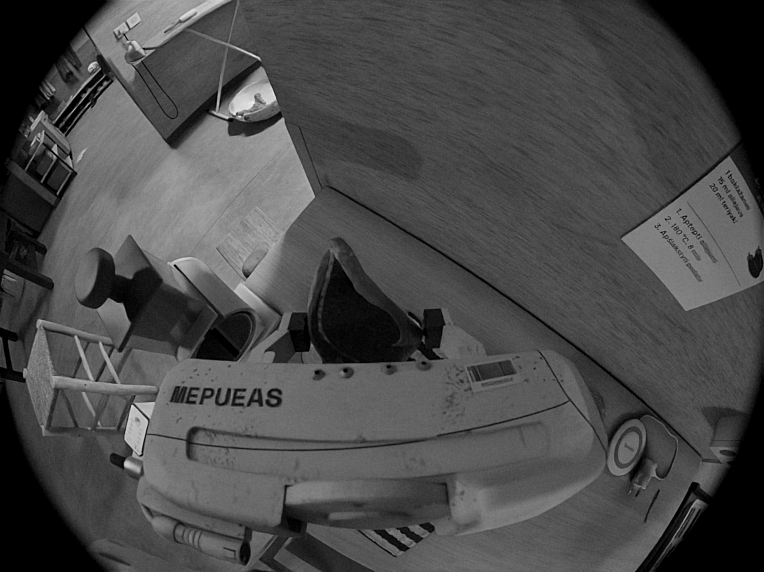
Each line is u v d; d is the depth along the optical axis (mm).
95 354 1290
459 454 93
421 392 114
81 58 1701
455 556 290
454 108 192
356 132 295
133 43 746
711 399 179
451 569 282
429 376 120
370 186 386
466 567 281
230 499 74
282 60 238
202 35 1116
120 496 1011
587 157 149
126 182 1672
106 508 960
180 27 876
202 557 930
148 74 1154
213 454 90
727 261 95
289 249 430
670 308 178
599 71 94
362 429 101
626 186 141
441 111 202
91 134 2086
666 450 292
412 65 175
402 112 229
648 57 63
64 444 1081
